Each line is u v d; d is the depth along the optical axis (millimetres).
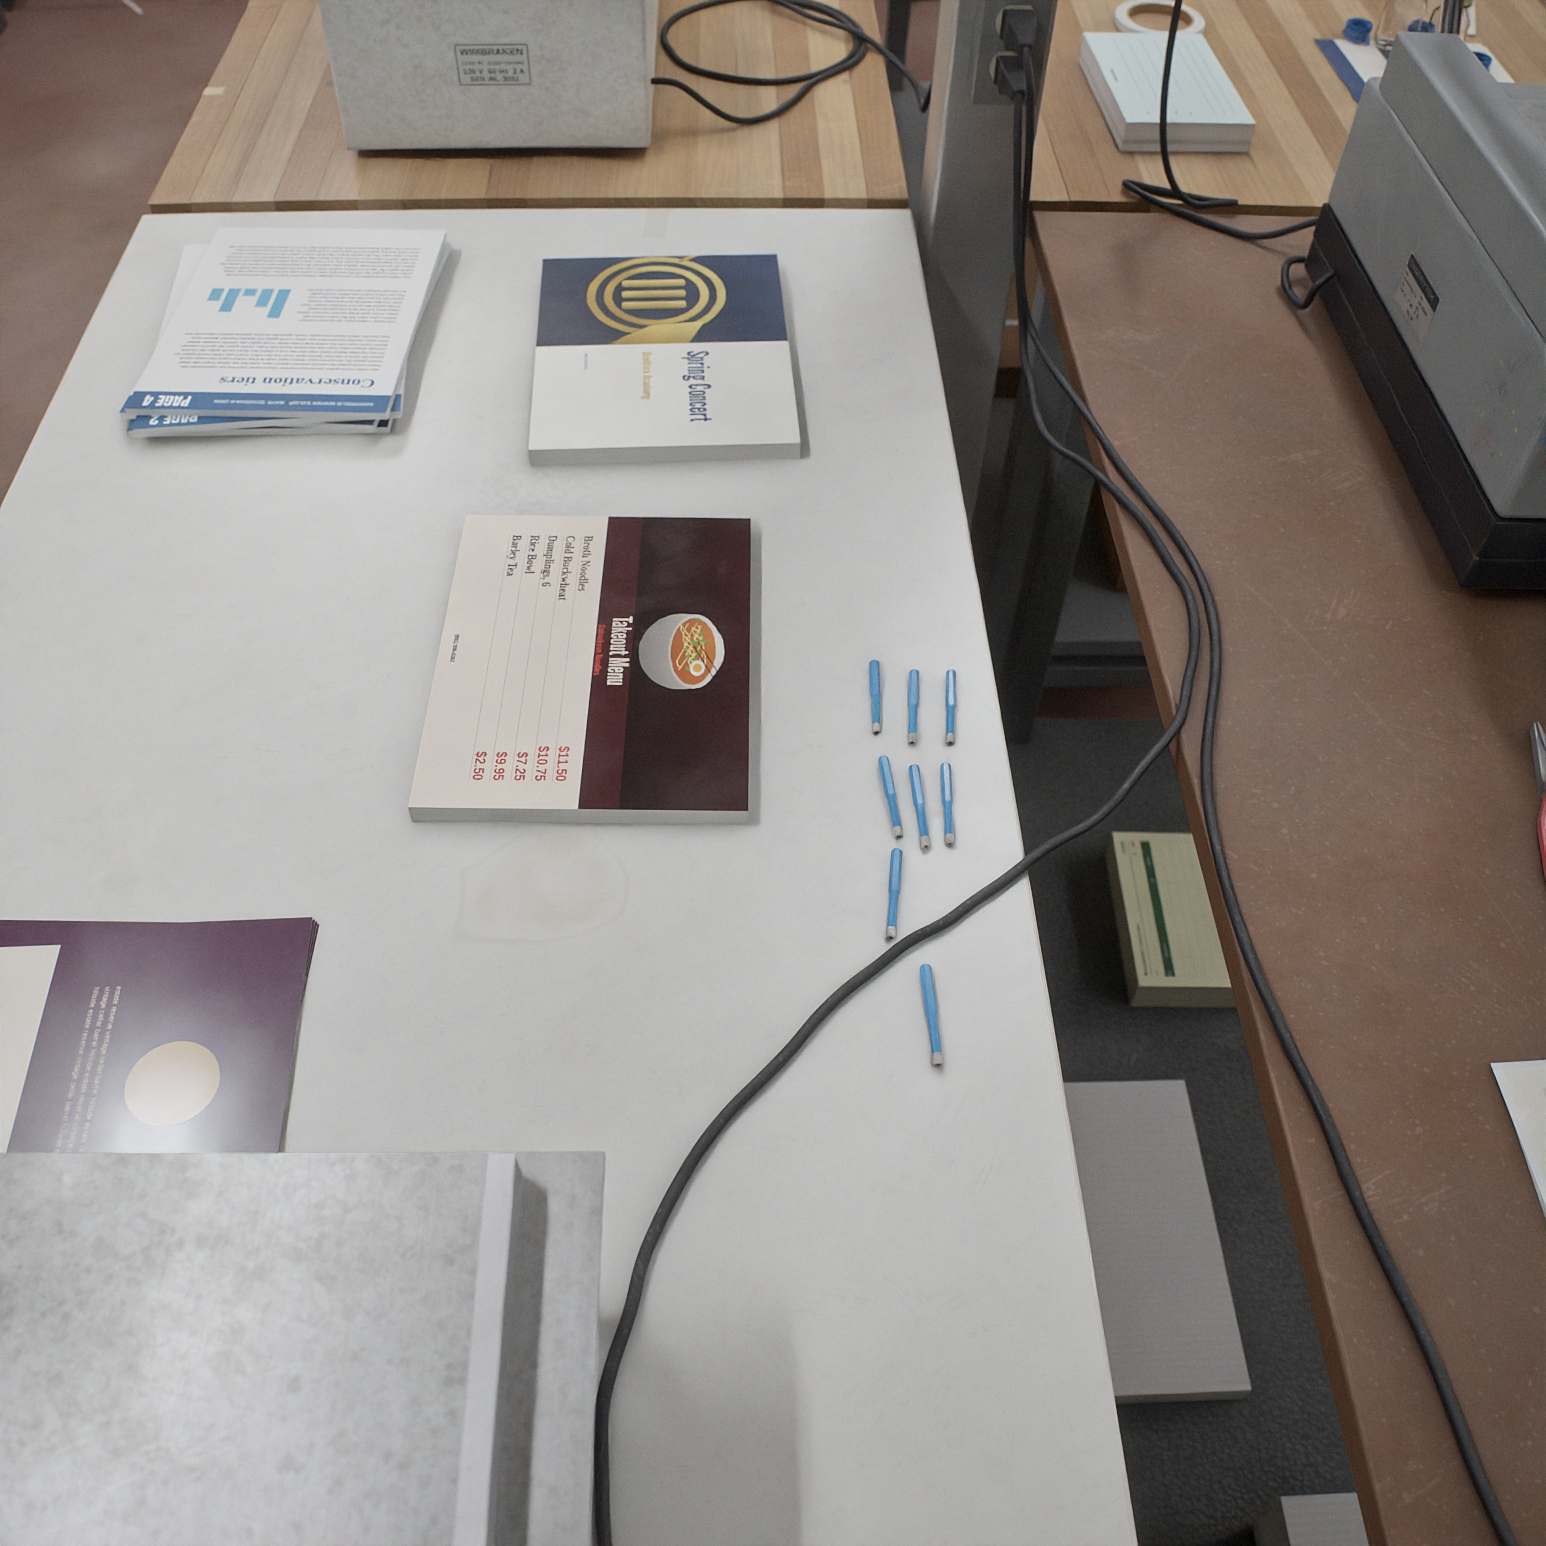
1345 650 1023
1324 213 1270
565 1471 533
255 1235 588
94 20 3680
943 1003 836
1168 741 960
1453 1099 801
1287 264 1308
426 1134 778
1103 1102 1526
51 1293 570
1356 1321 721
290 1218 593
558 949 854
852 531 1092
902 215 1386
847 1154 775
